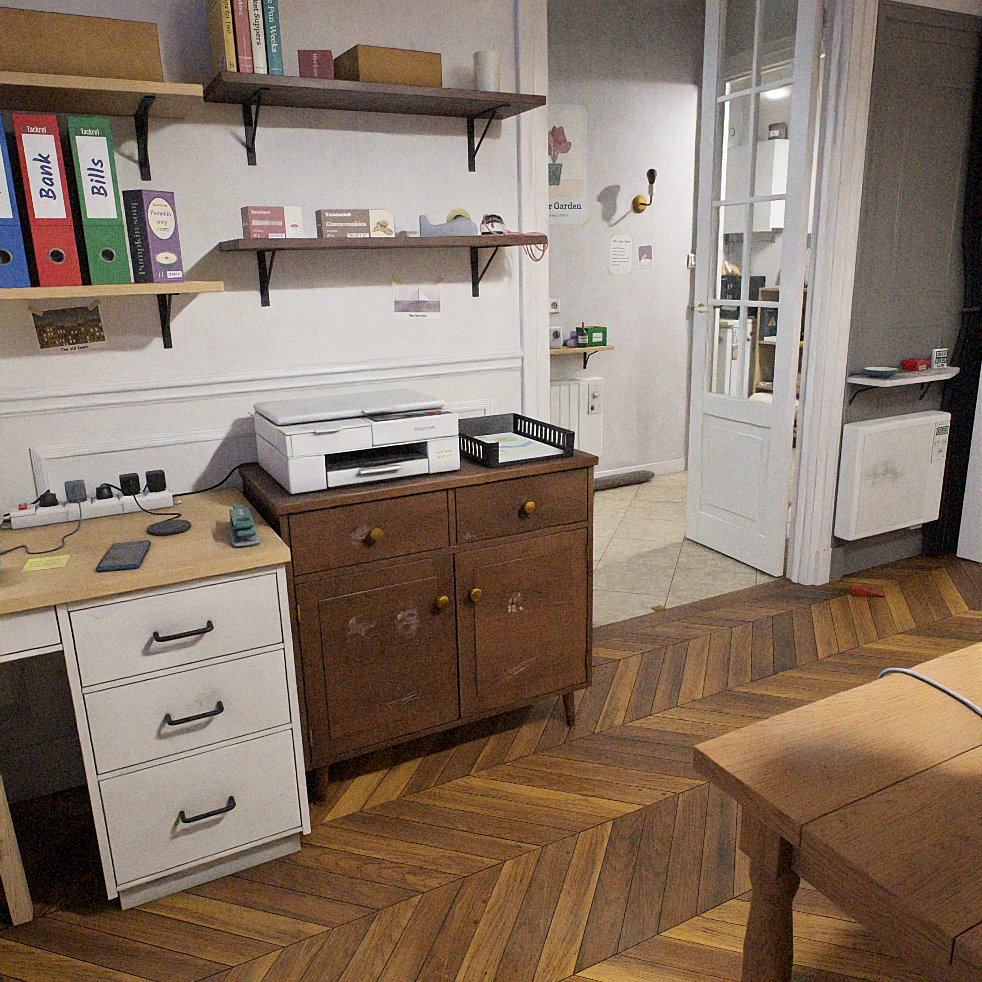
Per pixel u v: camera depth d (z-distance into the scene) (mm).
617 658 2765
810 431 3196
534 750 2258
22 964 1600
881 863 759
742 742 953
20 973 1579
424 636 2033
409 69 1976
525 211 2369
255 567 1642
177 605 1607
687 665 2705
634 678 2630
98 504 1905
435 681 2077
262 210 1926
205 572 1597
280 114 2031
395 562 1953
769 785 874
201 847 1744
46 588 1489
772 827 850
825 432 3180
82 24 1608
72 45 1607
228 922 1690
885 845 782
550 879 1784
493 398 2483
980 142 3147
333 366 2216
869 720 991
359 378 2265
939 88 3055
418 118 2190
